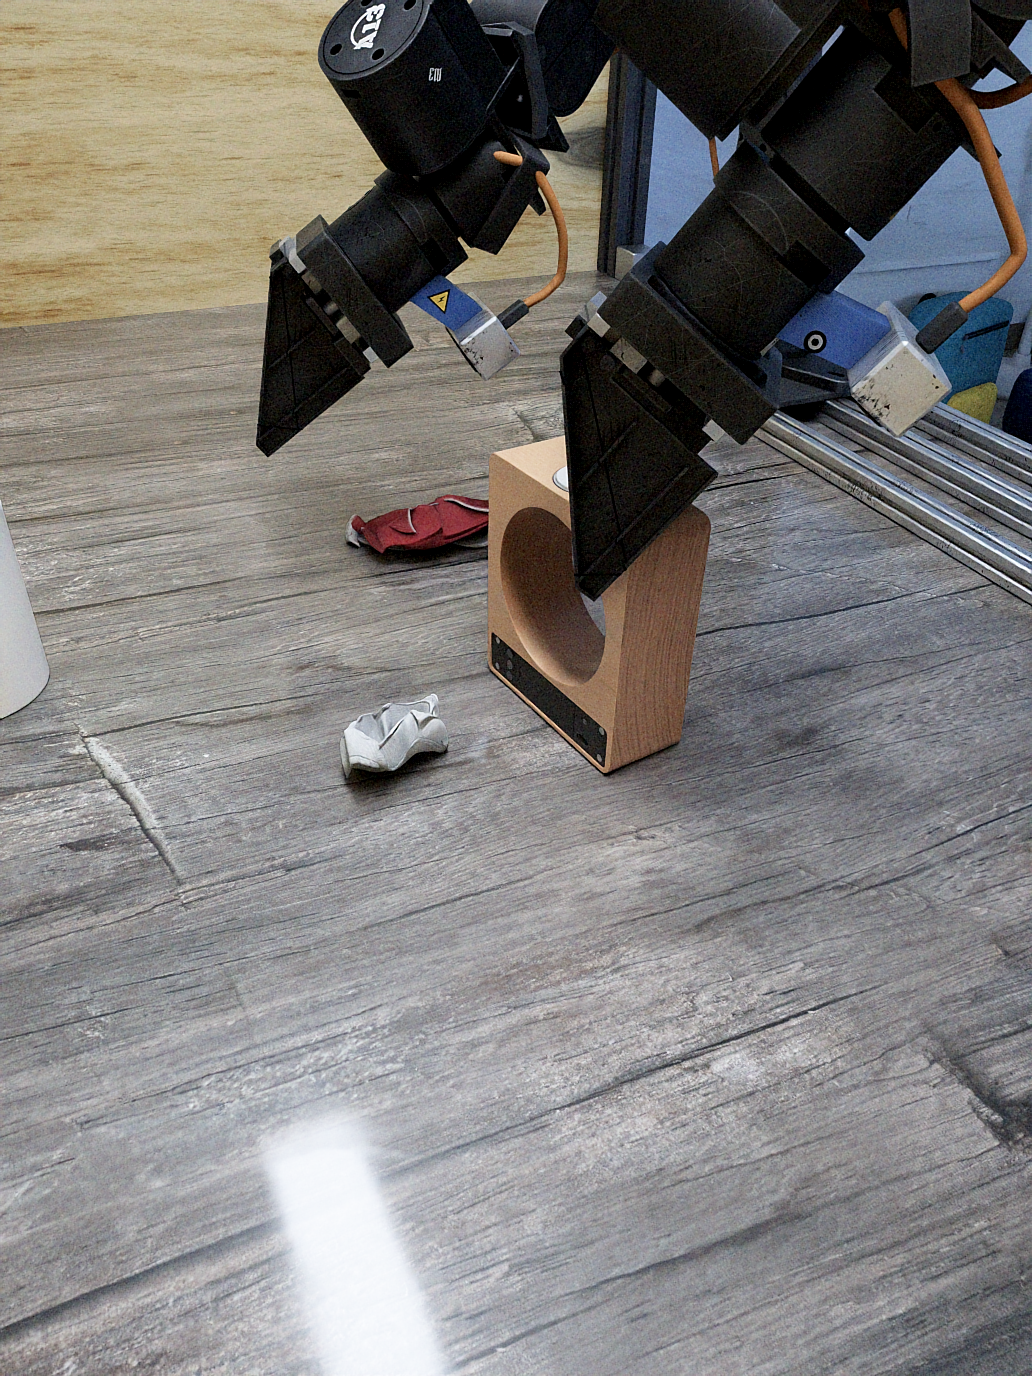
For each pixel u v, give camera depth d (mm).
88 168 975
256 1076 359
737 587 642
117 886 429
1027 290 3403
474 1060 367
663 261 391
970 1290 308
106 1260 308
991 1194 332
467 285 1183
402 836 457
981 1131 350
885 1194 331
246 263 1079
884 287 2601
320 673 556
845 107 344
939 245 2707
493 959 403
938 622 615
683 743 515
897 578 656
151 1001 383
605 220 1210
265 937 409
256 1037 372
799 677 565
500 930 415
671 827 466
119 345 982
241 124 1009
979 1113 355
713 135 365
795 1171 337
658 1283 307
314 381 583
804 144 353
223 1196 325
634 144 1158
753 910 427
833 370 867
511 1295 304
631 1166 336
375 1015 381
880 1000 392
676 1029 379
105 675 549
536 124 537
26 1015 377
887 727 530
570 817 470
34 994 384
